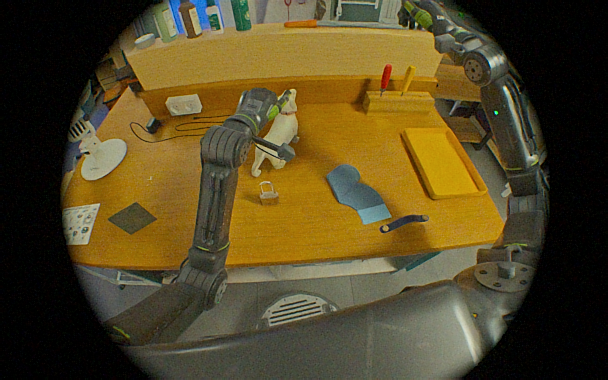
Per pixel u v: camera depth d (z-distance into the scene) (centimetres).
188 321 33.4
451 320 10.7
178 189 65.7
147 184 66.9
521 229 25.0
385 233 57.6
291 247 55.6
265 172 69.3
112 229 57.7
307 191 65.2
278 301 105.9
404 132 76.6
